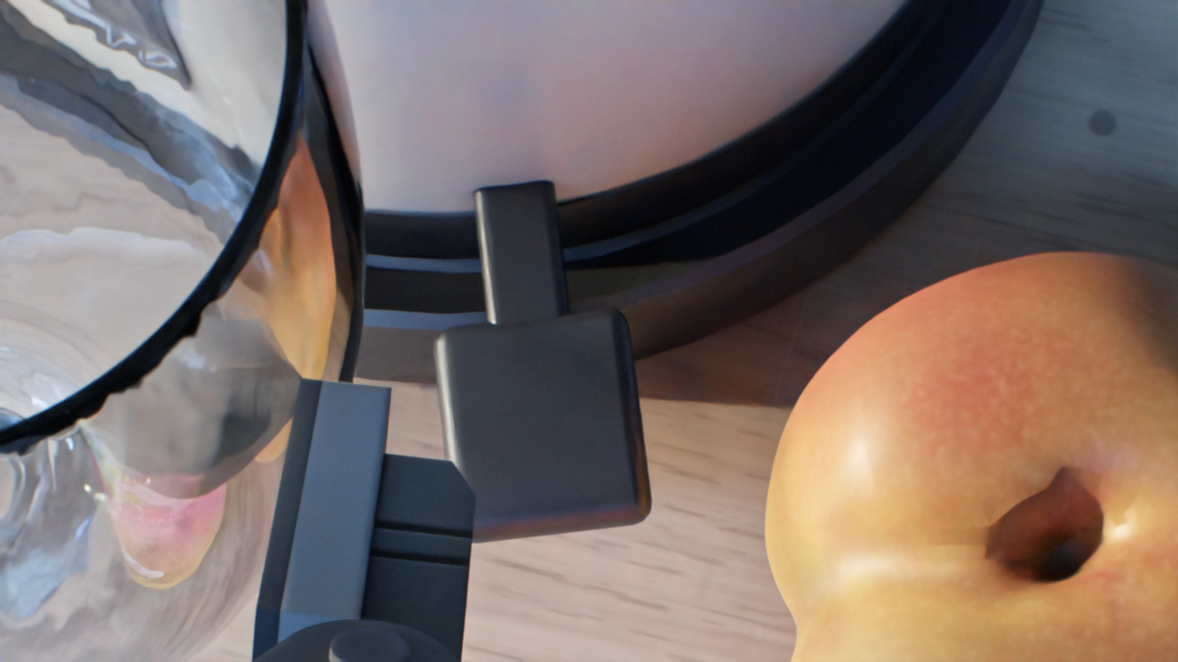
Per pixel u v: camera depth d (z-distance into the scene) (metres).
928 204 0.492
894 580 0.410
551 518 0.436
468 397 0.441
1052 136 0.495
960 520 0.405
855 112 0.481
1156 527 0.401
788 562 0.427
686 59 0.434
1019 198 0.492
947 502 0.405
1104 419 0.402
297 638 0.214
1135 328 0.406
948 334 0.409
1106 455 0.402
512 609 0.475
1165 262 0.488
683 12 0.424
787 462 0.425
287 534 0.228
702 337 0.484
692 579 0.476
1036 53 0.499
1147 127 0.495
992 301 0.411
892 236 0.491
